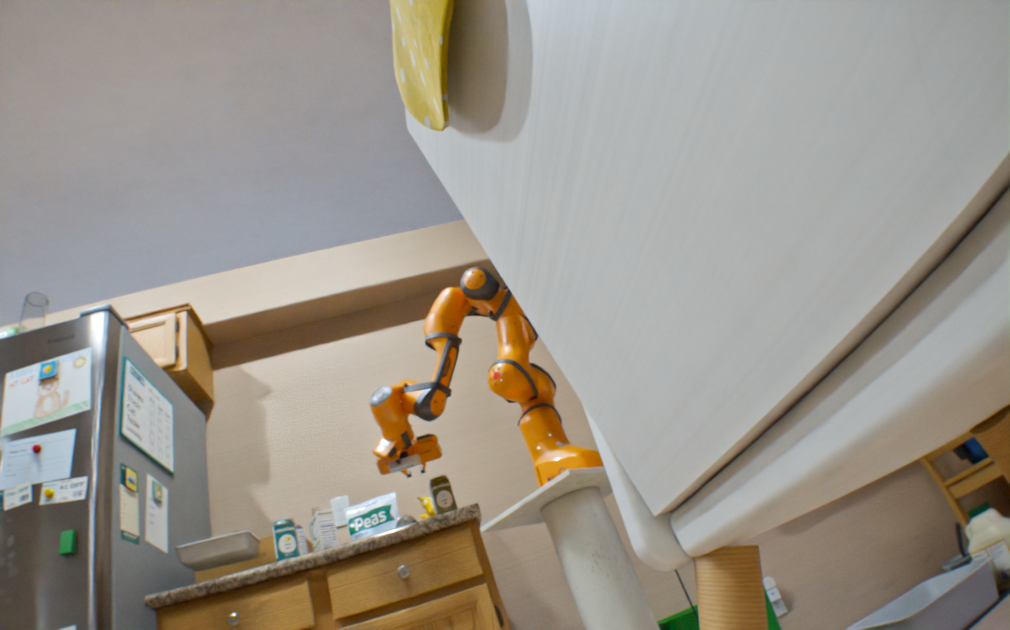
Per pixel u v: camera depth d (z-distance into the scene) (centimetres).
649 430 28.3
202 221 342.0
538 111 27.4
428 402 150.9
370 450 222.4
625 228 23.9
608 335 28.9
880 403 15.2
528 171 31.0
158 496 160.7
